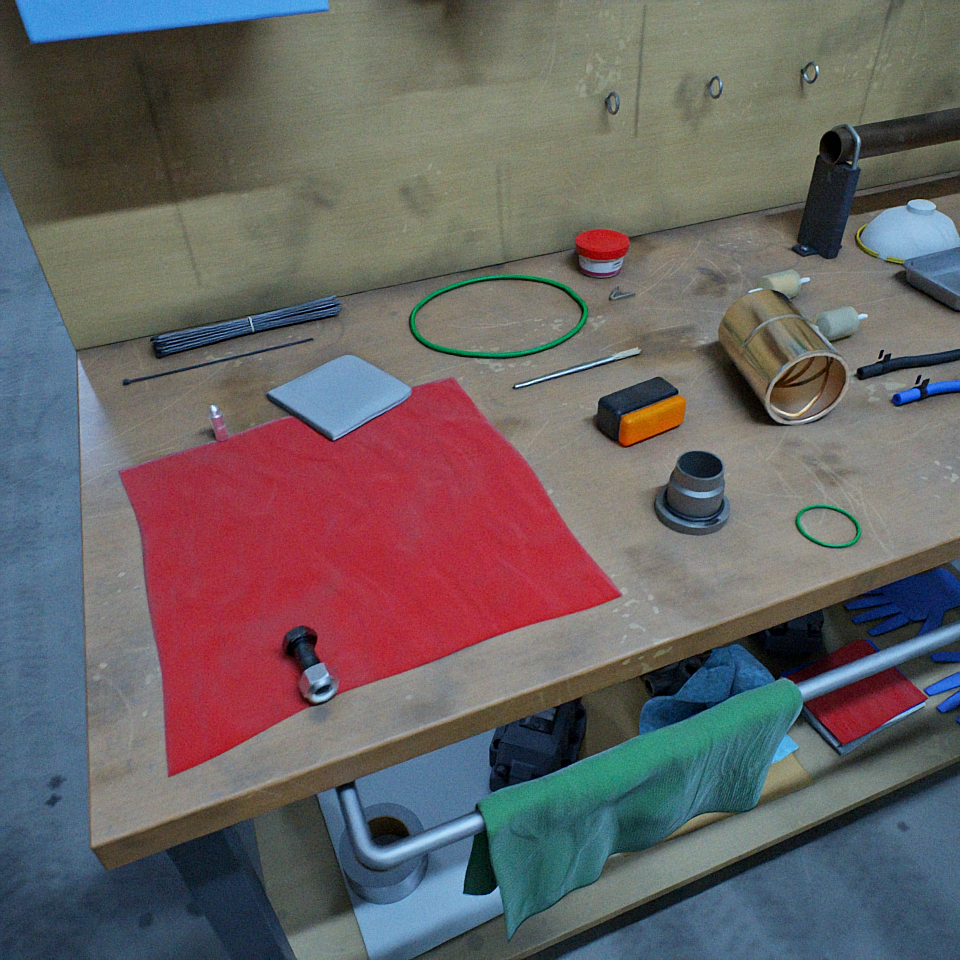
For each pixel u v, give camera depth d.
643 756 0.557
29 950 1.272
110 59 0.751
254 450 0.756
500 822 0.527
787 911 1.284
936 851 1.349
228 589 0.625
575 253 1.055
